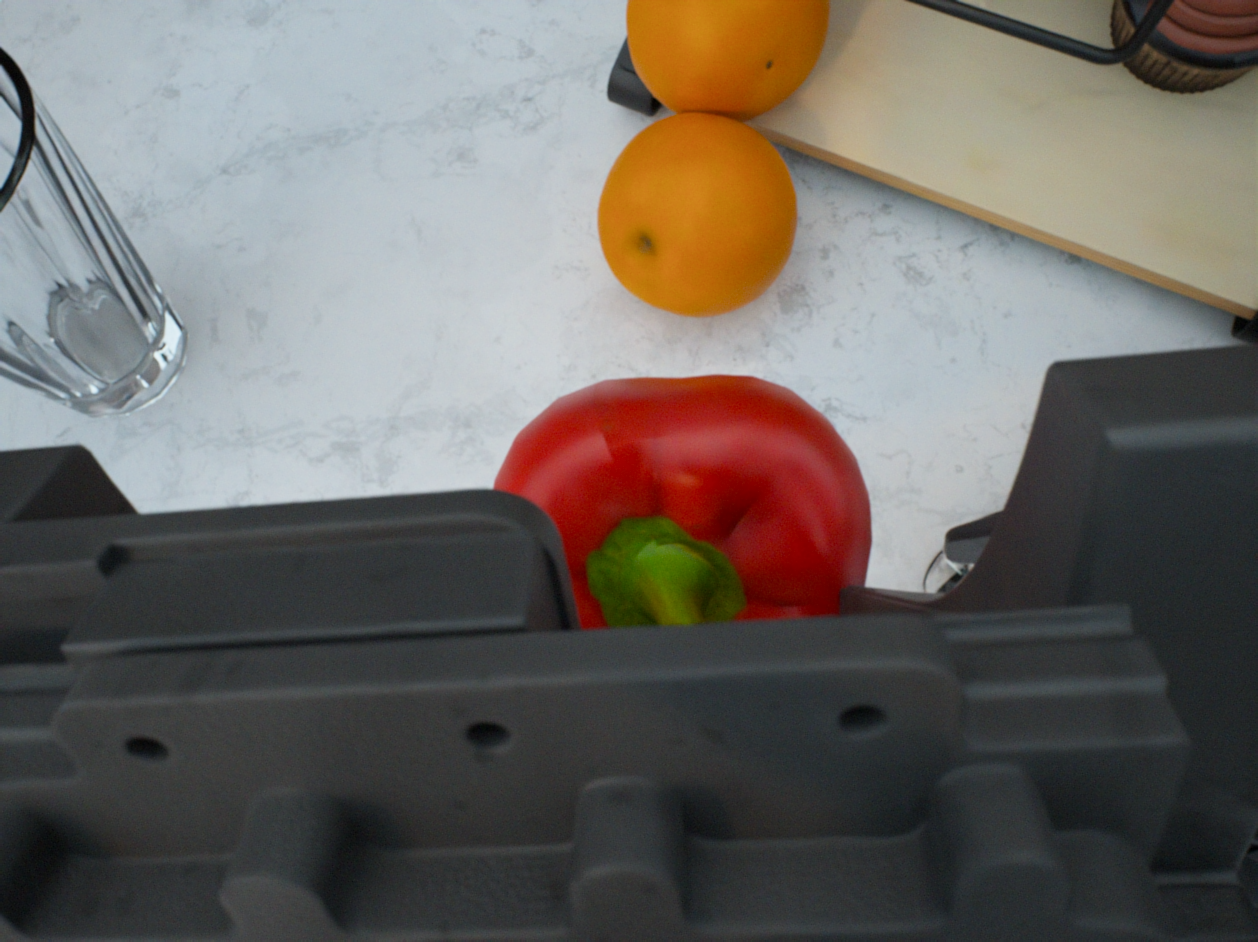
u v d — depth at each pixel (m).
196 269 0.386
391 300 0.377
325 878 0.054
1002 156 0.347
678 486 0.173
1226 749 0.077
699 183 0.305
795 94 0.363
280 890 0.052
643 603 0.180
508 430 0.356
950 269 0.367
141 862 0.061
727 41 0.305
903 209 0.377
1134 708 0.051
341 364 0.369
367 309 0.376
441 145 0.399
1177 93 0.337
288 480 0.355
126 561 0.064
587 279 0.375
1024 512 0.076
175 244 0.391
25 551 0.064
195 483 0.356
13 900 0.057
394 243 0.385
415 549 0.061
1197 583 0.066
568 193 0.388
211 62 0.420
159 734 0.053
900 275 0.367
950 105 0.352
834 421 0.350
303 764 0.055
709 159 0.306
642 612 0.184
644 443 0.174
